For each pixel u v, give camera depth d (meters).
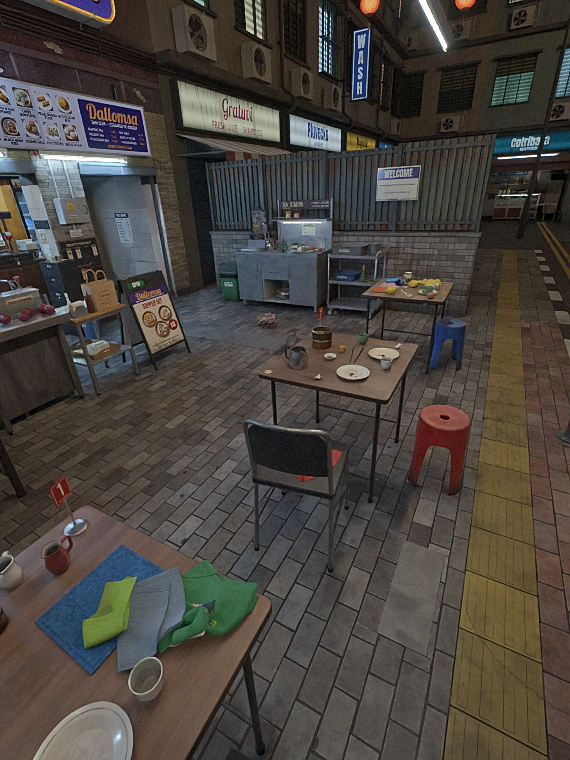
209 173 6.213
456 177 4.640
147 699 0.744
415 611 1.633
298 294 5.545
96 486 2.440
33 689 0.790
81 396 3.498
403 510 2.146
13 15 4.036
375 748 1.243
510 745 1.232
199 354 4.388
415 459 2.262
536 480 2.314
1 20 3.940
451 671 1.428
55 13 4.403
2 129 4.046
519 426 2.826
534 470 2.395
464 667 1.436
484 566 1.813
